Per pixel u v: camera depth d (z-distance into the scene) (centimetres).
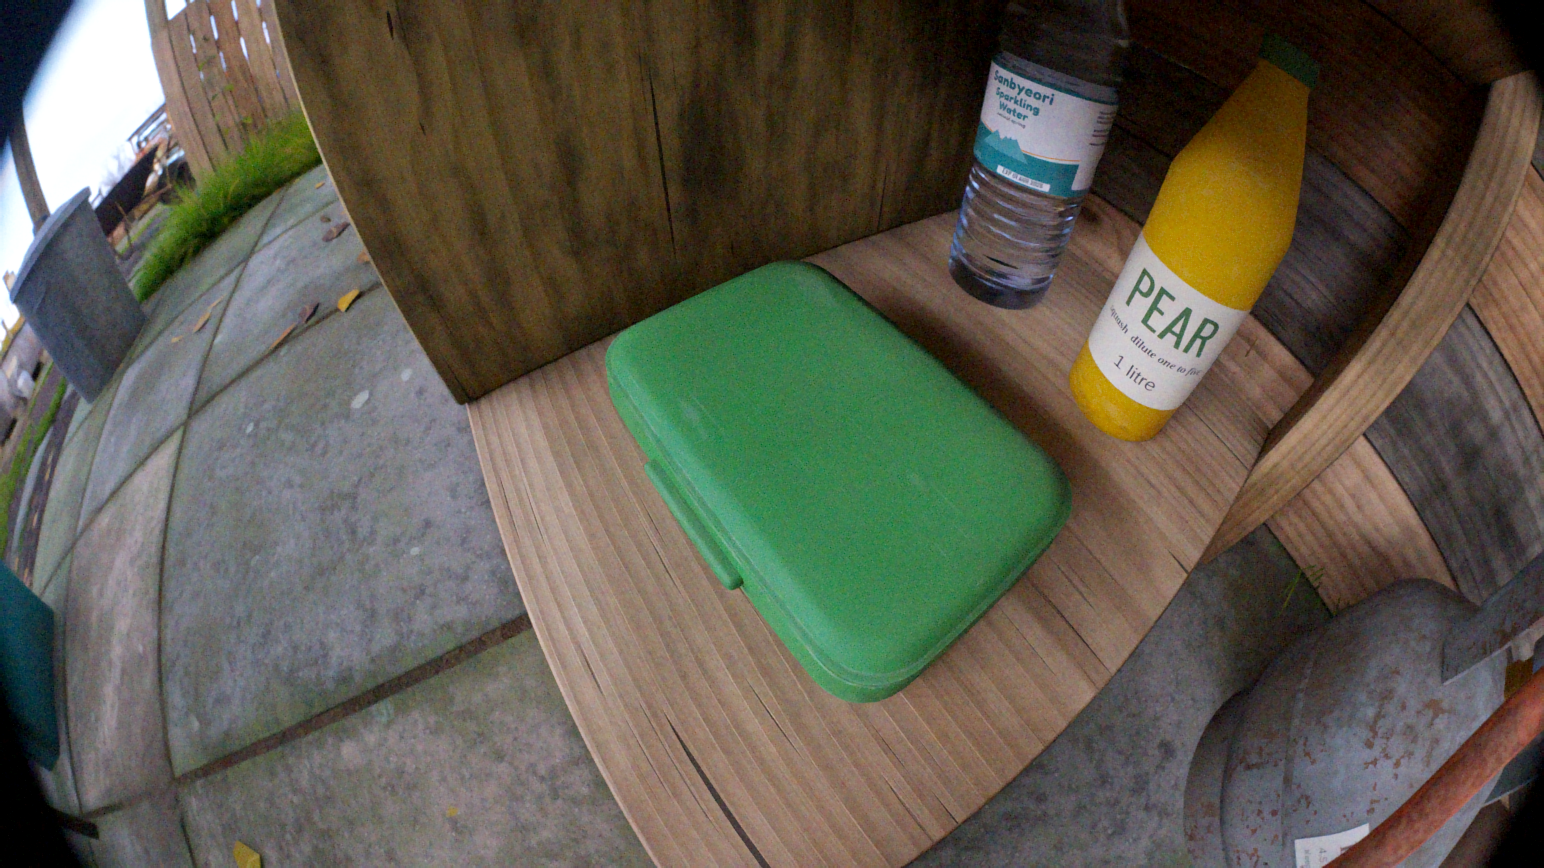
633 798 18.1
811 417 21.2
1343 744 11.5
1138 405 26.9
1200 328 21.2
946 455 20.2
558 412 30.6
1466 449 13.1
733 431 20.8
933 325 35.7
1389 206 15.2
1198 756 25.7
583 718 20.2
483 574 36.0
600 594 23.9
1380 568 22.9
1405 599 12.9
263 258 72.1
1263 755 17.4
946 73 32.8
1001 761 19.1
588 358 33.4
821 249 40.3
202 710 22.2
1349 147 16.3
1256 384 32.6
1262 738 18.4
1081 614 23.2
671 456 20.7
